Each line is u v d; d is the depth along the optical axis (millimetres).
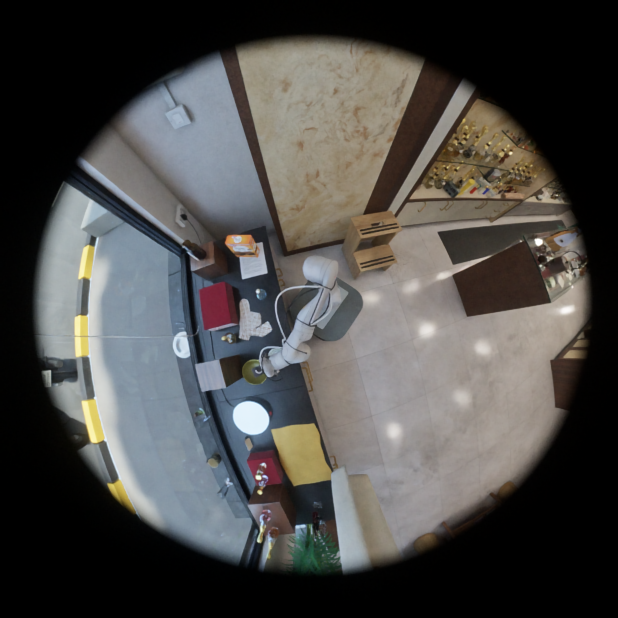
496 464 1208
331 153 676
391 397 1419
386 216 1197
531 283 829
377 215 1197
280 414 893
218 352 954
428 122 526
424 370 1463
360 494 634
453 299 1596
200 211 1118
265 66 280
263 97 374
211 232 1396
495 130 708
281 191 855
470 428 1329
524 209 1654
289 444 856
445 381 1439
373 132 582
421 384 1438
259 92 354
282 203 951
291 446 854
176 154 646
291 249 1551
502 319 1557
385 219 1191
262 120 456
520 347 1489
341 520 471
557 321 1553
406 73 324
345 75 338
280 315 998
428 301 1589
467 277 1445
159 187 735
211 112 518
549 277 952
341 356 1491
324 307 1166
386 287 1610
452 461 1259
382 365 1476
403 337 1523
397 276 1633
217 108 510
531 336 1514
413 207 1329
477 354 1484
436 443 1313
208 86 404
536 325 1542
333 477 755
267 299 1015
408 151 698
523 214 1830
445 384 1433
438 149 681
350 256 1503
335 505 566
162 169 687
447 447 1298
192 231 1093
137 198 572
